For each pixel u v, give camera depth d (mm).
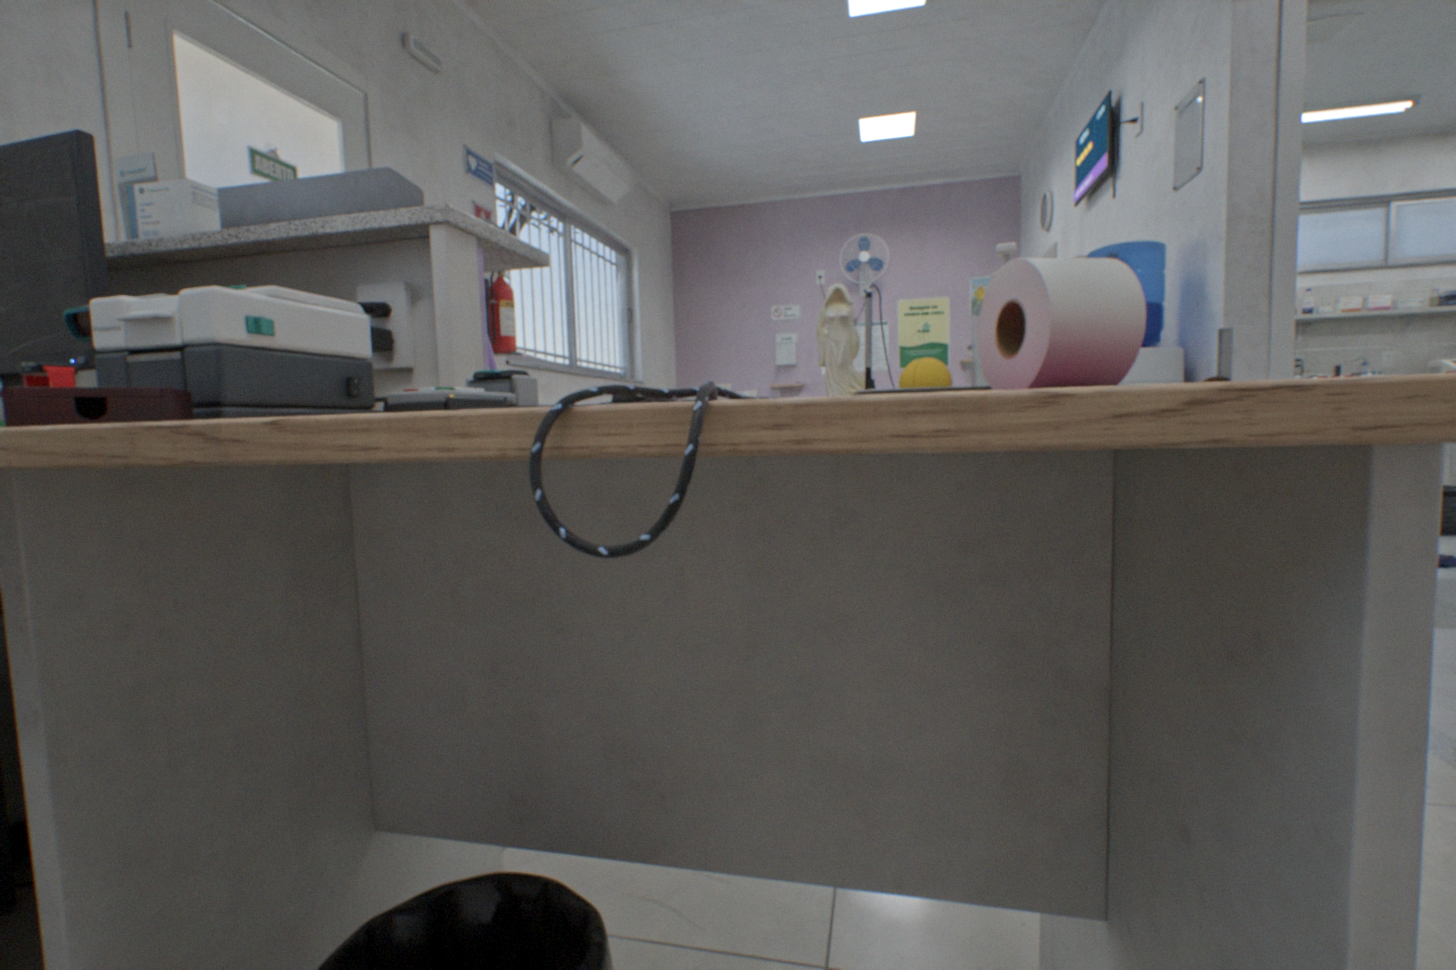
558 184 4281
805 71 4040
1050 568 607
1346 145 5262
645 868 1155
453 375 954
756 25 3560
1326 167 5303
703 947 976
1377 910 289
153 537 562
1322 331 5399
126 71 1835
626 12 3416
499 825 759
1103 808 614
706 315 6501
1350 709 290
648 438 313
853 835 669
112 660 531
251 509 648
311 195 995
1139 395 266
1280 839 343
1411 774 282
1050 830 626
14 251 900
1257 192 2284
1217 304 2376
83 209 860
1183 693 455
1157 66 2877
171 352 696
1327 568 304
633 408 313
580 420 320
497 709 747
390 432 343
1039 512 605
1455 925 977
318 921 719
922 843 654
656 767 710
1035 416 275
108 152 1802
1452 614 2422
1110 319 398
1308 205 5413
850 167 5587
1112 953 608
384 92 2799
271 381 718
